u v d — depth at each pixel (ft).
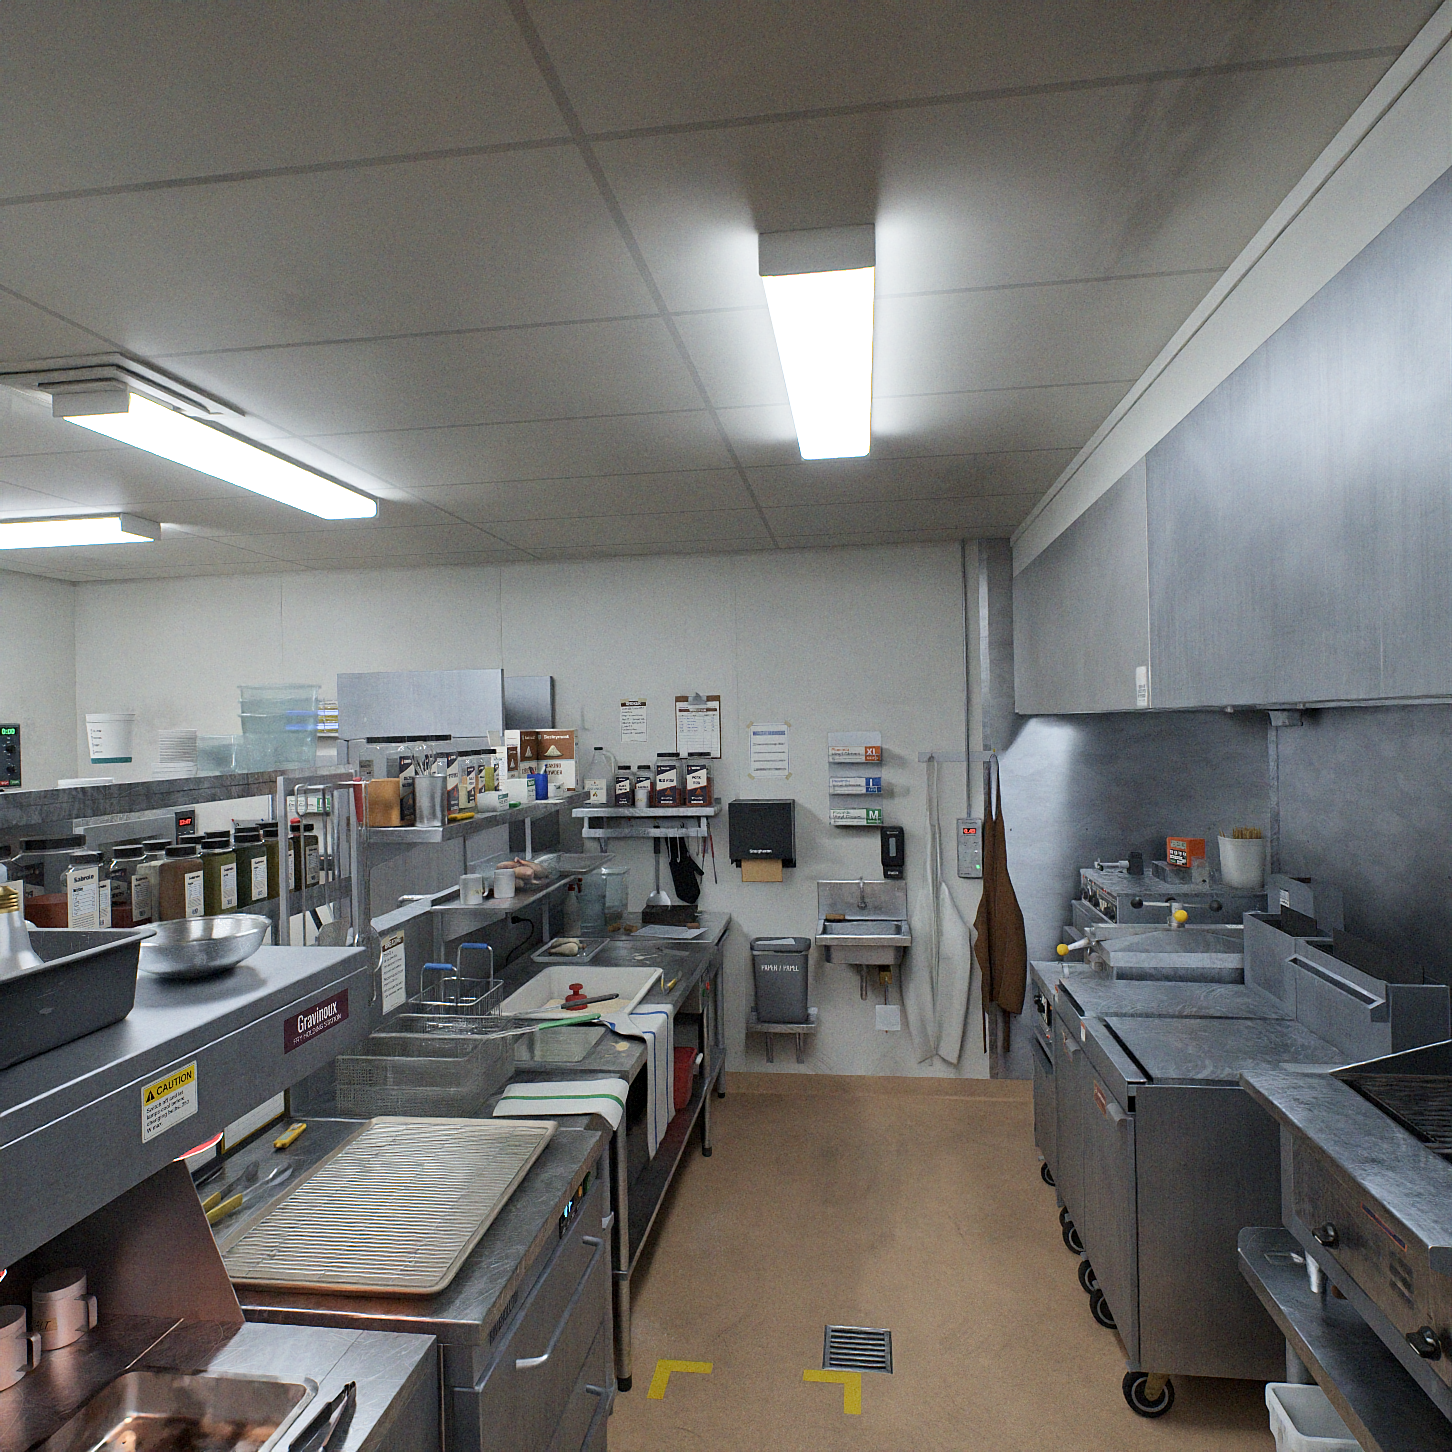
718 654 15.592
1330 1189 6.203
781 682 15.453
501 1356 5.156
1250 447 5.820
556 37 3.914
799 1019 14.916
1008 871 14.986
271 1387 4.490
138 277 5.879
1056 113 4.477
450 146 4.629
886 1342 9.221
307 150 4.636
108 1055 3.286
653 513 12.720
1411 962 7.904
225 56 3.982
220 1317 4.981
